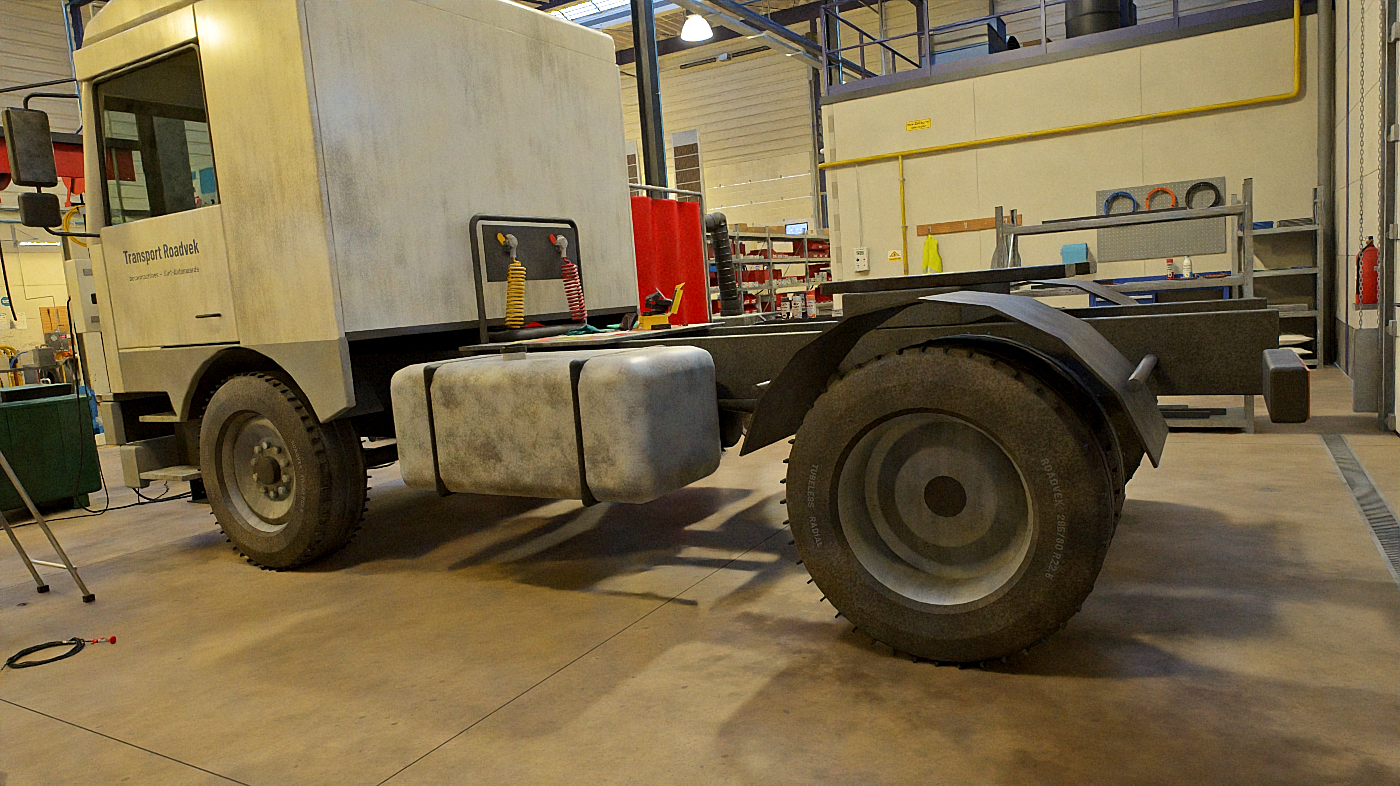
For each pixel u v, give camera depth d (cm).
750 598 339.1
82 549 504.2
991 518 270.5
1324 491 423.7
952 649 263.4
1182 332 283.2
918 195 1057.2
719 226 740.2
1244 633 273.8
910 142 1053.3
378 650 315.9
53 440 612.9
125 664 321.6
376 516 529.4
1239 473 470.6
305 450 402.1
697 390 343.7
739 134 2383.4
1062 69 961.8
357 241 387.1
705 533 435.4
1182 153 917.0
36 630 367.7
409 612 353.7
